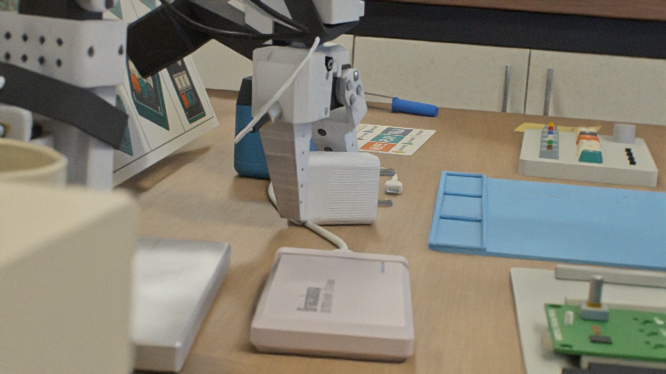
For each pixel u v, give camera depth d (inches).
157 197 35.03
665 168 45.97
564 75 125.43
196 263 26.02
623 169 42.01
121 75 24.84
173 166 39.78
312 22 30.89
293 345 22.45
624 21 59.34
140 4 41.13
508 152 47.16
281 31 31.67
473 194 37.59
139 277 24.68
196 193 35.93
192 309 22.84
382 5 60.48
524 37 59.96
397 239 32.01
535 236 32.95
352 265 26.50
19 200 8.32
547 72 123.99
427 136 49.54
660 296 27.77
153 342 20.98
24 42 24.45
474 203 36.69
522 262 30.52
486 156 45.89
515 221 34.62
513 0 59.07
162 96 39.78
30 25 24.33
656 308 25.91
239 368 21.70
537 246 31.83
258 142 38.24
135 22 32.18
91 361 8.19
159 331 21.46
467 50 126.13
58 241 7.48
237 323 24.20
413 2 59.65
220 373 21.39
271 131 31.30
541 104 126.10
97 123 24.41
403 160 43.82
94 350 8.22
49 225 7.70
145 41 32.26
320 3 30.89
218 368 21.63
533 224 34.39
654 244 32.97
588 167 42.17
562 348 22.36
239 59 128.81
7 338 6.94
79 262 7.83
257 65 31.01
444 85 126.89
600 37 59.57
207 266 25.84
